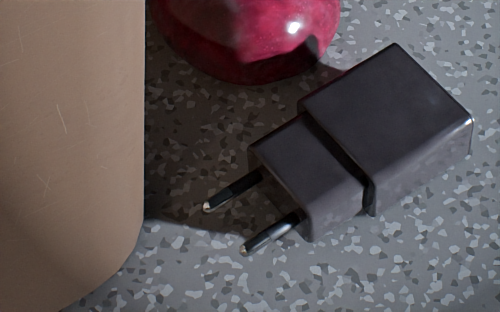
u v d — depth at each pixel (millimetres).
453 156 387
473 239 378
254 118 406
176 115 407
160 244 379
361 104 384
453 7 433
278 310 365
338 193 367
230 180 392
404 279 371
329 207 366
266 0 399
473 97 410
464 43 423
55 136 296
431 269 372
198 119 406
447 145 380
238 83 413
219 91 413
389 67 392
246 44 399
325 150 375
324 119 380
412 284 369
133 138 328
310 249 377
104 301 368
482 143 399
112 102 303
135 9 290
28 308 348
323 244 378
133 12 289
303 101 385
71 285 353
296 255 376
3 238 315
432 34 426
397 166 371
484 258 374
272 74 410
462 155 391
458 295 367
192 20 405
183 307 366
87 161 313
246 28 398
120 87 303
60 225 326
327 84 389
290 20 401
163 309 366
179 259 376
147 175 394
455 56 420
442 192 388
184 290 369
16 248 322
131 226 360
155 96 412
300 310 365
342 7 434
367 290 369
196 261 375
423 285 369
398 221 382
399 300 366
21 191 305
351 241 378
